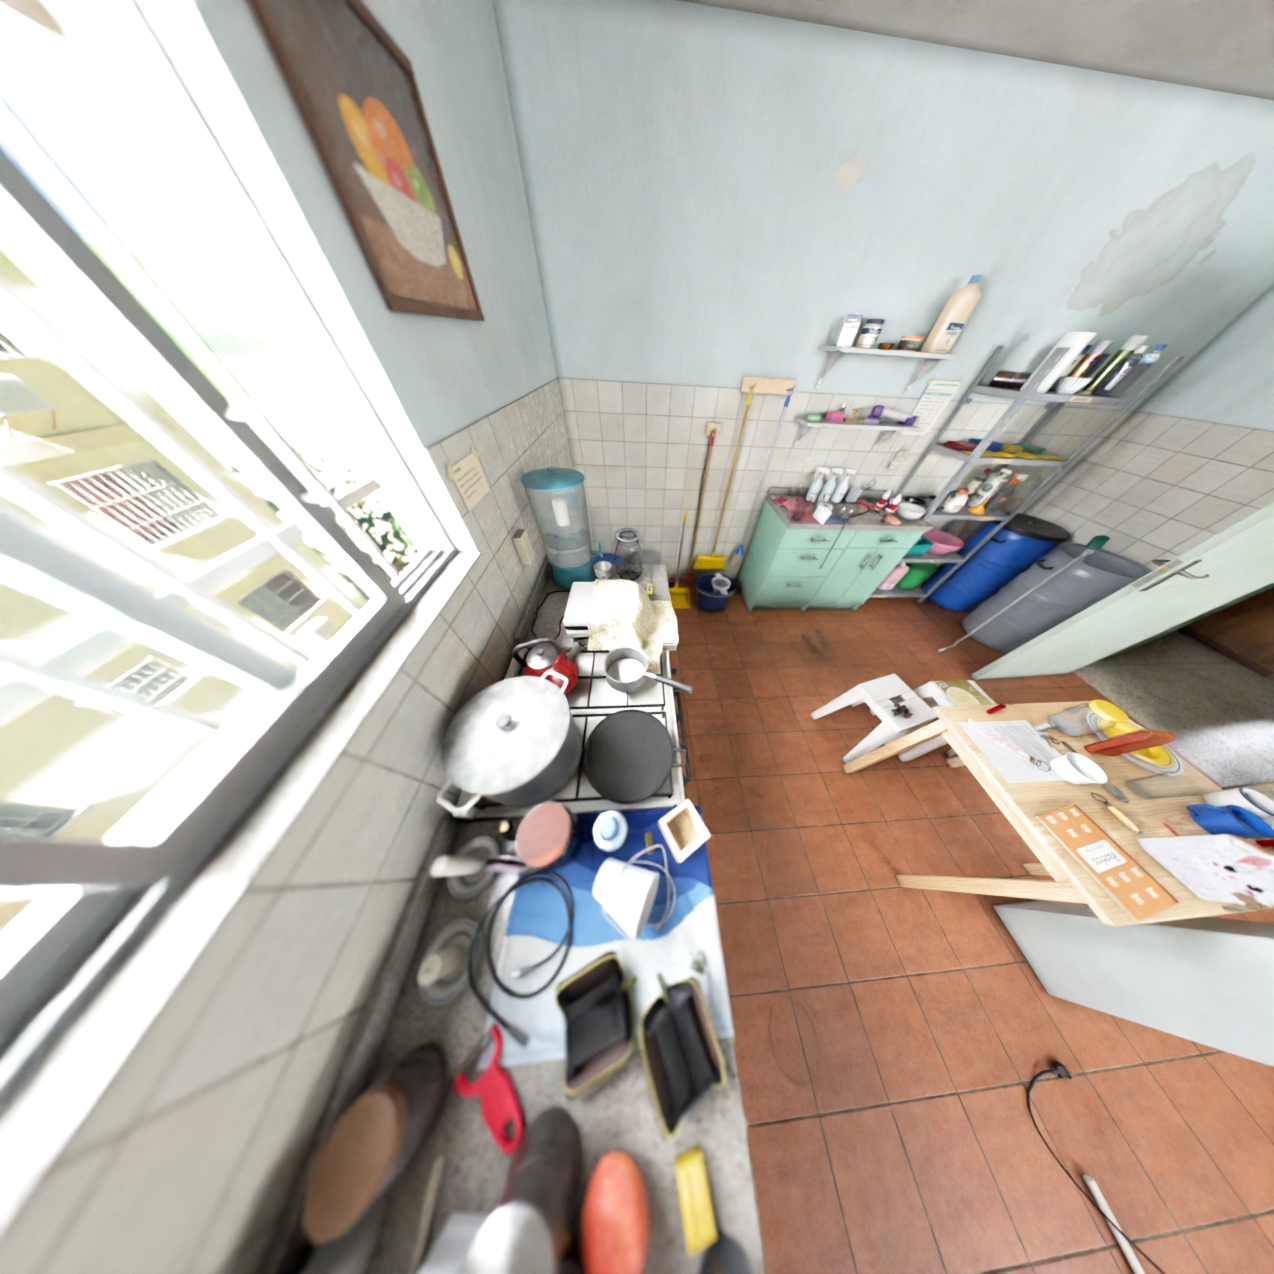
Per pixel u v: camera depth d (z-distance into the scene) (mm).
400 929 477
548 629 1053
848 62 972
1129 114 1073
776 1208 765
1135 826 798
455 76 676
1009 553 2177
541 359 1280
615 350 1481
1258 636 2227
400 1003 460
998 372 1587
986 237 1273
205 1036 268
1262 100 1067
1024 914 1111
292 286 390
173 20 273
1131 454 1862
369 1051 411
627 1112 405
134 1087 230
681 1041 443
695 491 2070
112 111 302
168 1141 246
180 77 292
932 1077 916
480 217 780
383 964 451
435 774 575
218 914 275
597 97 991
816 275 1328
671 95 996
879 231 1243
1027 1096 898
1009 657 1867
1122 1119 881
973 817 1445
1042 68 999
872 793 1500
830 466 1992
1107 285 1408
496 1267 263
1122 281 1401
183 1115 255
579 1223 353
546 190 1121
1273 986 674
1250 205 1249
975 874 1284
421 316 558
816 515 1842
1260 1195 810
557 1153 354
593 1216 327
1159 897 698
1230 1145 860
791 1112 862
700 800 1437
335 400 484
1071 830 790
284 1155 326
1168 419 1732
